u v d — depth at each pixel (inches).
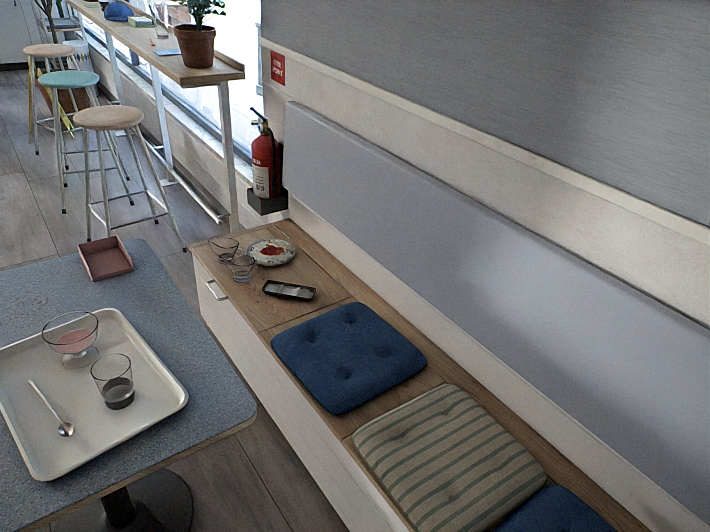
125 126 91.87
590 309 44.51
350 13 63.32
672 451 41.48
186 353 45.53
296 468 69.29
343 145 68.96
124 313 49.41
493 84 48.90
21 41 210.93
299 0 71.62
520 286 50.13
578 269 44.64
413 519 45.18
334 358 60.04
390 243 65.52
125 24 115.97
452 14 50.50
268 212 91.44
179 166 143.76
